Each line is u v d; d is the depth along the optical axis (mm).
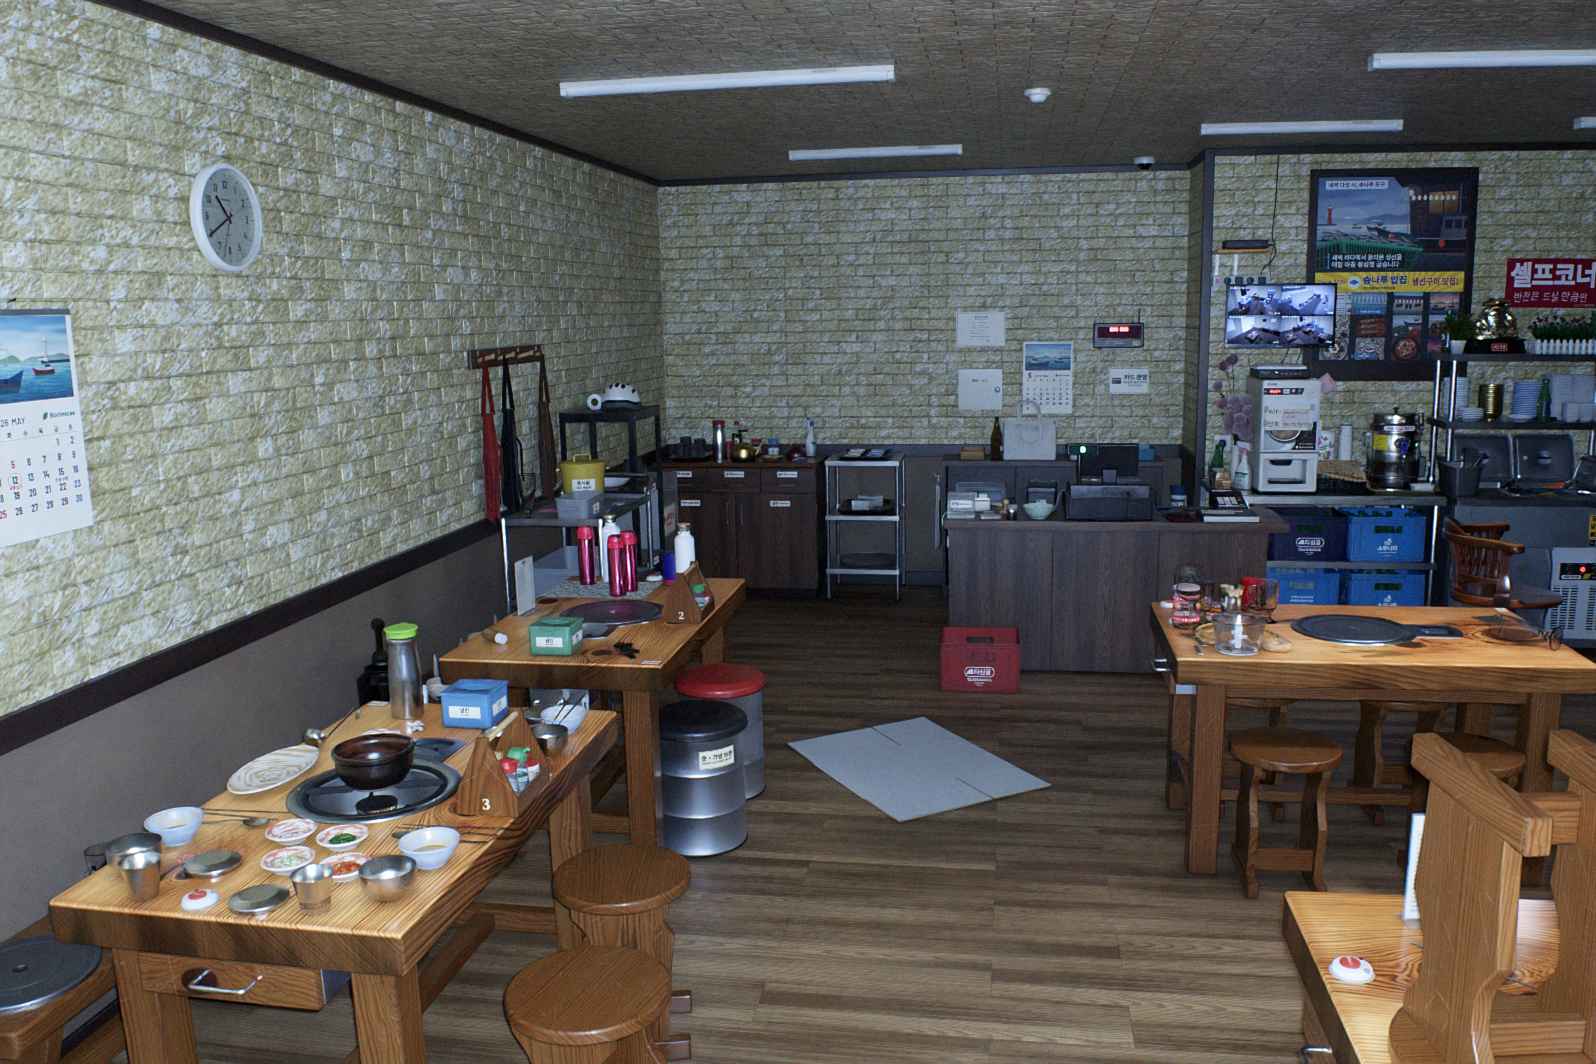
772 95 4698
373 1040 2193
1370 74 4349
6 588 2654
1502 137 5990
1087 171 7222
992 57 4038
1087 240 7314
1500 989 1811
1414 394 6515
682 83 4264
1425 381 6493
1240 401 6671
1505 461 6451
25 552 2705
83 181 2859
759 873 3856
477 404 5097
